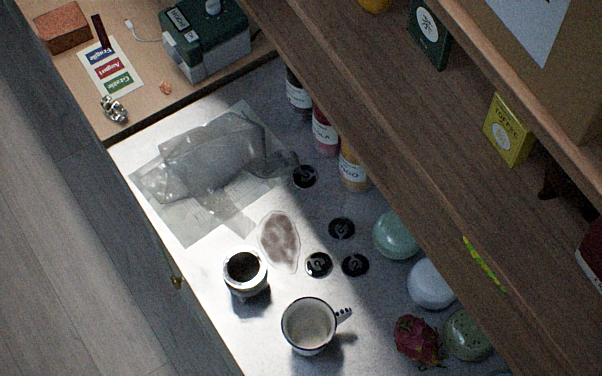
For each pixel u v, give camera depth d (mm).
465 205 1077
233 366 2298
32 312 2758
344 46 1166
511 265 1046
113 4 2114
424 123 1121
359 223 1890
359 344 1788
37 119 3022
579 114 739
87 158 2962
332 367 1771
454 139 1111
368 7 1152
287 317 1699
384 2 1145
